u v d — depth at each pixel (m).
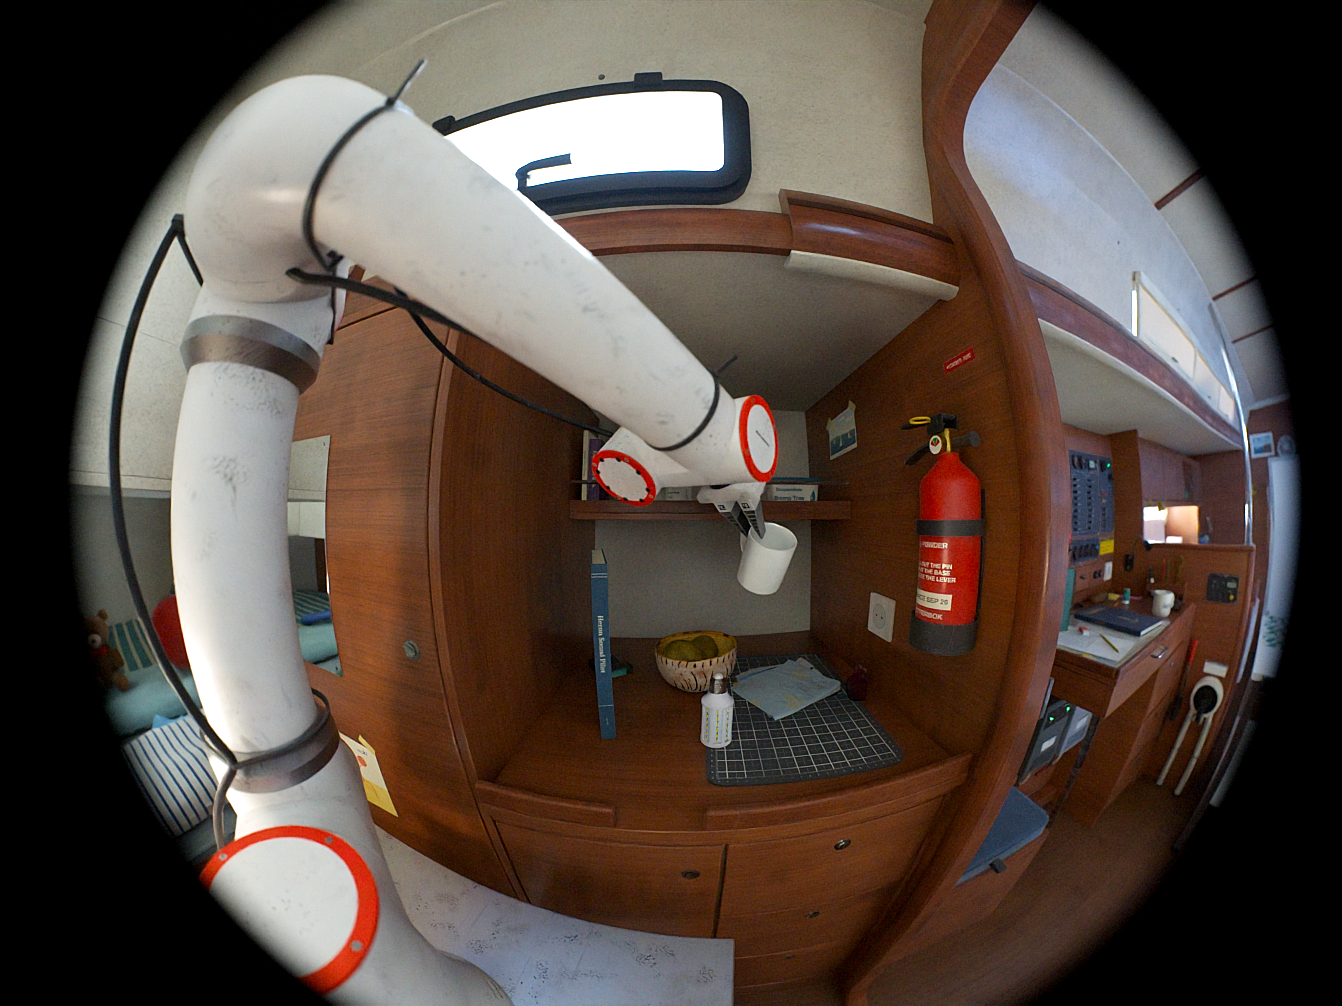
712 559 0.988
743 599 0.982
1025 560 0.263
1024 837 0.280
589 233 0.325
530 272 0.125
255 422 0.098
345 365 0.304
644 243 0.334
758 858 0.285
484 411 0.381
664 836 0.272
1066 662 0.478
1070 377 0.492
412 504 0.298
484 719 0.335
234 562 0.085
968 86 0.145
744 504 0.506
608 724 0.456
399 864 0.153
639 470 0.331
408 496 0.298
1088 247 0.288
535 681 0.504
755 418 0.285
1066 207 0.260
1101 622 0.562
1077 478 0.812
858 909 0.277
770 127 0.300
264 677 0.089
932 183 0.306
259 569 0.102
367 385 0.303
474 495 0.367
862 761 0.360
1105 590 0.799
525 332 0.146
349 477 0.298
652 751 0.430
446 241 0.096
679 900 0.280
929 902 0.210
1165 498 0.744
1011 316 0.251
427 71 0.166
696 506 0.740
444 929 0.102
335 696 0.287
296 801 0.071
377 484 0.299
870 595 0.643
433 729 0.288
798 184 0.339
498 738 0.357
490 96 0.240
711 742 0.435
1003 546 0.309
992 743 0.250
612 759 0.405
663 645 0.696
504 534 0.443
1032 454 0.254
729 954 0.127
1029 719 0.224
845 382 0.750
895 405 0.551
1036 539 0.249
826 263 0.343
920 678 0.441
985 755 0.254
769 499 0.843
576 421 0.395
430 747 0.287
